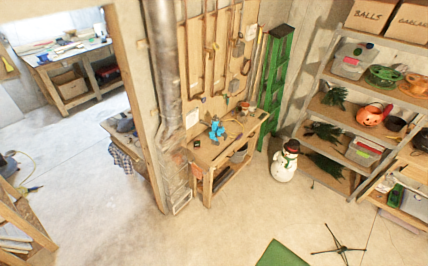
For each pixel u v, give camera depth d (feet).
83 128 11.151
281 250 7.104
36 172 9.162
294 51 8.339
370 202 8.560
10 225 6.672
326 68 6.898
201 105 6.135
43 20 10.578
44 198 8.326
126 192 8.599
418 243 7.487
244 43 5.957
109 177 9.077
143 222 7.763
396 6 5.513
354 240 7.504
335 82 6.534
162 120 4.882
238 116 7.154
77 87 11.729
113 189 8.679
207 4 4.561
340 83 6.458
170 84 4.128
